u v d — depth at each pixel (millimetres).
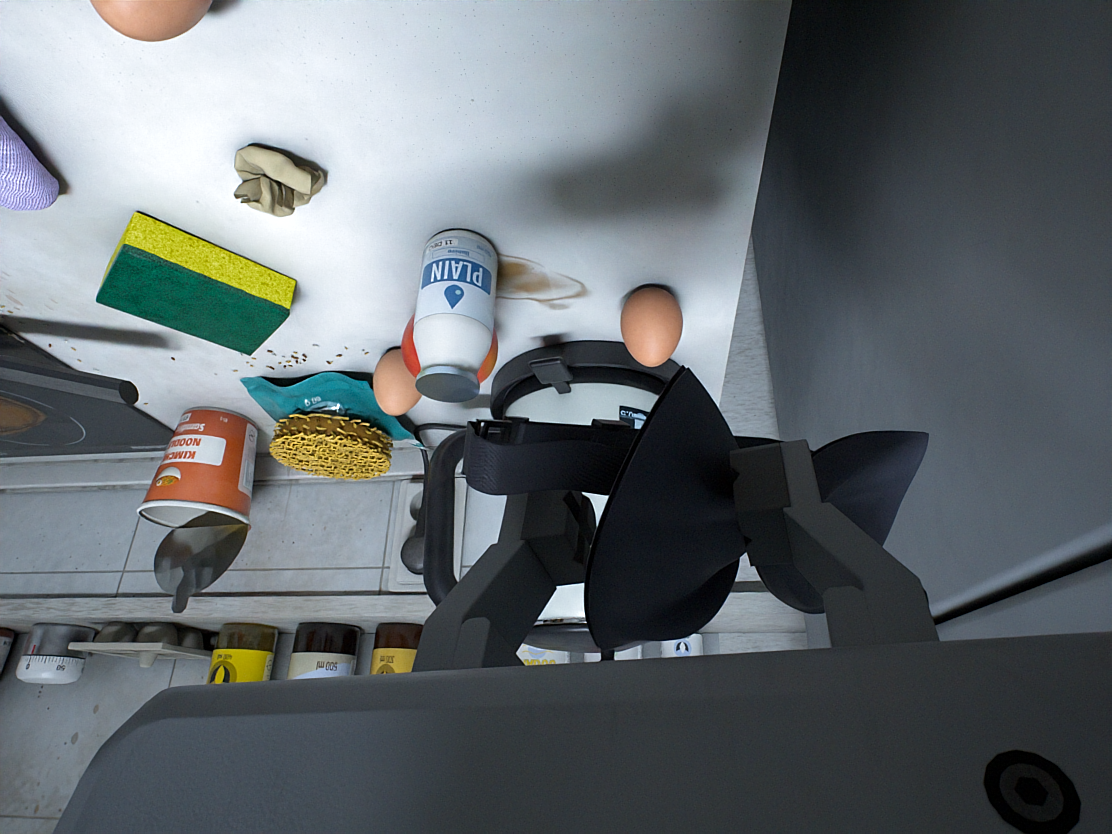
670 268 437
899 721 77
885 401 360
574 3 278
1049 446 215
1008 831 67
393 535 698
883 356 360
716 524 139
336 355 547
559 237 411
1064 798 67
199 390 610
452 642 116
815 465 162
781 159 590
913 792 72
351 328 510
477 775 90
